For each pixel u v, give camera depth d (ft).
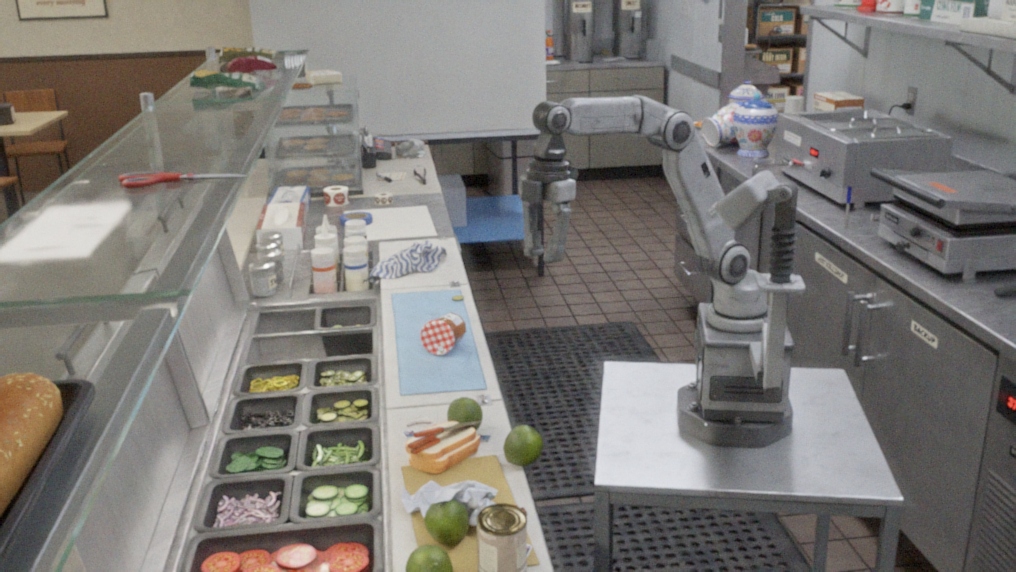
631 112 5.251
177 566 5.135
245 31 24.624
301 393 7.120
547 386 13.681
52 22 23.955
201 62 24.695
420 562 4.669
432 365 7.290
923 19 11.796
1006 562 7.876
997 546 7.981
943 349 8.549
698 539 10.185
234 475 6.056
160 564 5.047
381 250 9.988
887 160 11.124
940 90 12.637
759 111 13.535
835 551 9.999
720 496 5.690
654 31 25.252
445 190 18.406
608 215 21.904
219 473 6.187
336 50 16.217
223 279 8.457
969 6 10.870
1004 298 8.475
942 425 8.645
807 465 5.912
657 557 9.969
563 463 11.697
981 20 10.245
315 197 12.268
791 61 25.287
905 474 9.336
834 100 13.982
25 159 24.915
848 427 6.346
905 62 13.424
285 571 5.280
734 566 9.742
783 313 4.559
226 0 24.319
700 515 10.599
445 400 6.753
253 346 8.467
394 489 5.686
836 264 10.479
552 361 14.470
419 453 5.787
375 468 6.097
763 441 6.107
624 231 20.723
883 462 5.925
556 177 5.065
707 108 21.596
